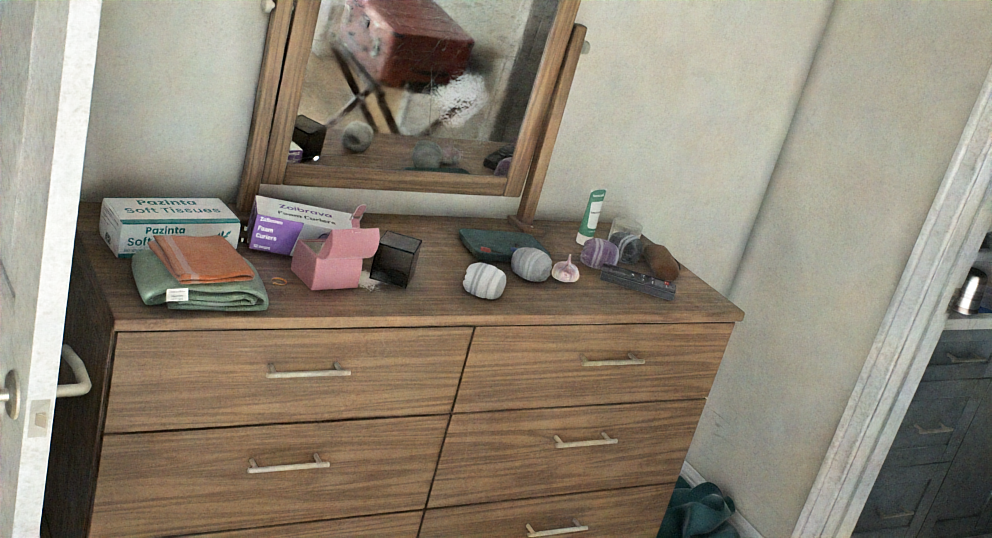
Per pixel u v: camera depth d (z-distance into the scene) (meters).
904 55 2.786
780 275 3.125
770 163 3.138
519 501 2.546
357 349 2.149
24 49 1.435
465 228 2.647
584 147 2.817
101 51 2.178
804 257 3.051
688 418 2.685
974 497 3.404
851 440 2.895
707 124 2.968
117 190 2.317
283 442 2.168
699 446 3.393
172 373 1.988
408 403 2.267
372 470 2.304
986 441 3.289
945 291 2.727
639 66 2.782
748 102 2.999
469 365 2.296
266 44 2.254
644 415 2.608
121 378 1.947
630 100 2.816
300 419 2.162
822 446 2.987
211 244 2.080
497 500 2.512
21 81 1.451
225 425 2.089
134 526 2.098
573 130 2.778
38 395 1.432
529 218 2.732
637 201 2.977
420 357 2.228
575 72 2.703
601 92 2.765
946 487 3.289
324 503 2.285
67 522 2.211
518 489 2.527
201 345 1.990
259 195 2.469
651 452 2.679
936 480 3.246
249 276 2.021
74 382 2.178
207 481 2.128
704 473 3.372
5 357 1.533
